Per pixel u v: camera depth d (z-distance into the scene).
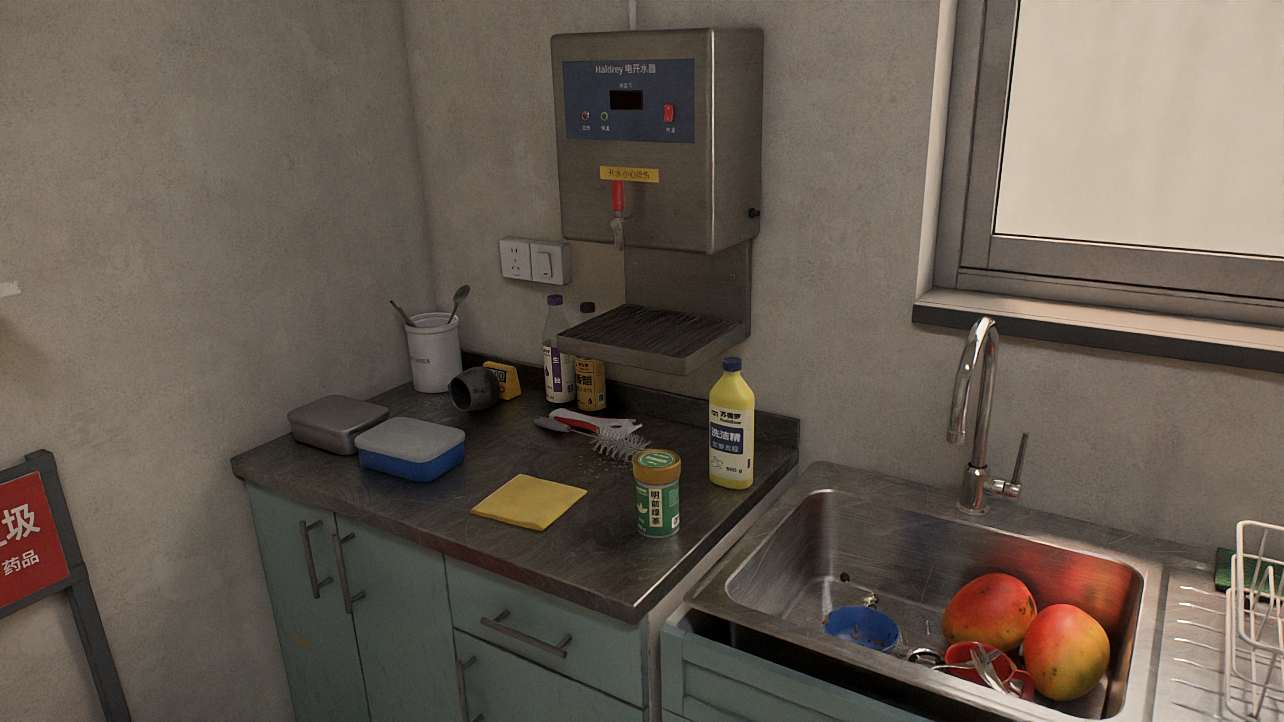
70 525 1.462
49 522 1.427
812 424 1.674
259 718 1.901
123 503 1.567
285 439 1.800
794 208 1.556
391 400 1.986
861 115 1.441
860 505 1.506
